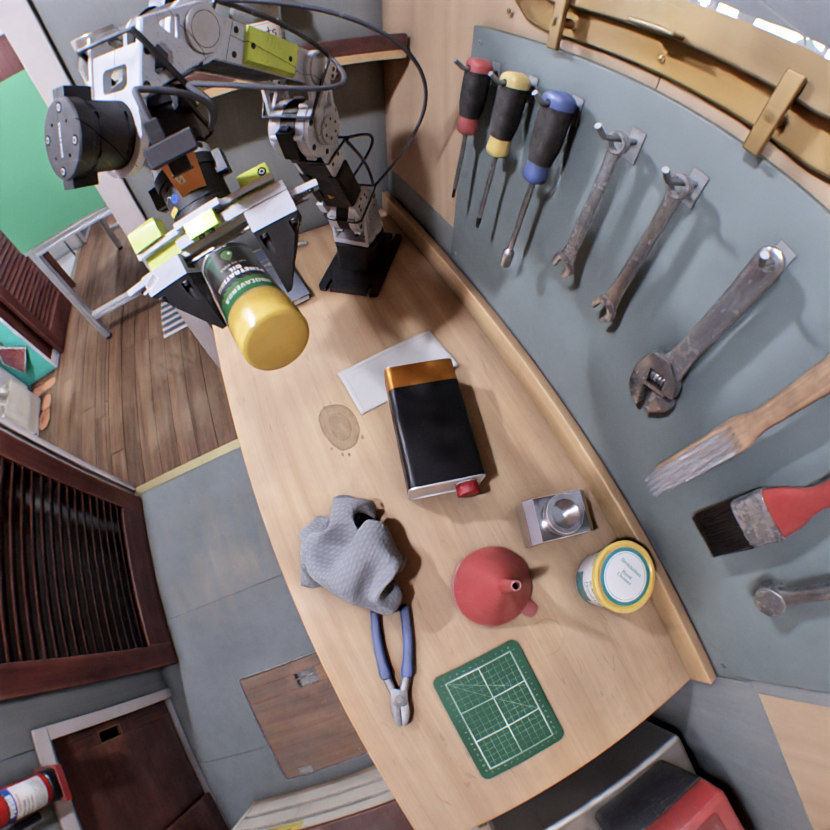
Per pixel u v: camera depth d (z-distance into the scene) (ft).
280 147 1.228
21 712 1.516
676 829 0.865
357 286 2.291
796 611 0.739
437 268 2.359
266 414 1.936
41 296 5.233
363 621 1.515
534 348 1.780
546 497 1.598
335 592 1.368
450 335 2.166
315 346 2.126
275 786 3.058
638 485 1.413
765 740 0.911
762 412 0.664
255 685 3.621
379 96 1.869
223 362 2.083
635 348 1.156
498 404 1.976
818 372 0.499
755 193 0.531
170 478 4.698
